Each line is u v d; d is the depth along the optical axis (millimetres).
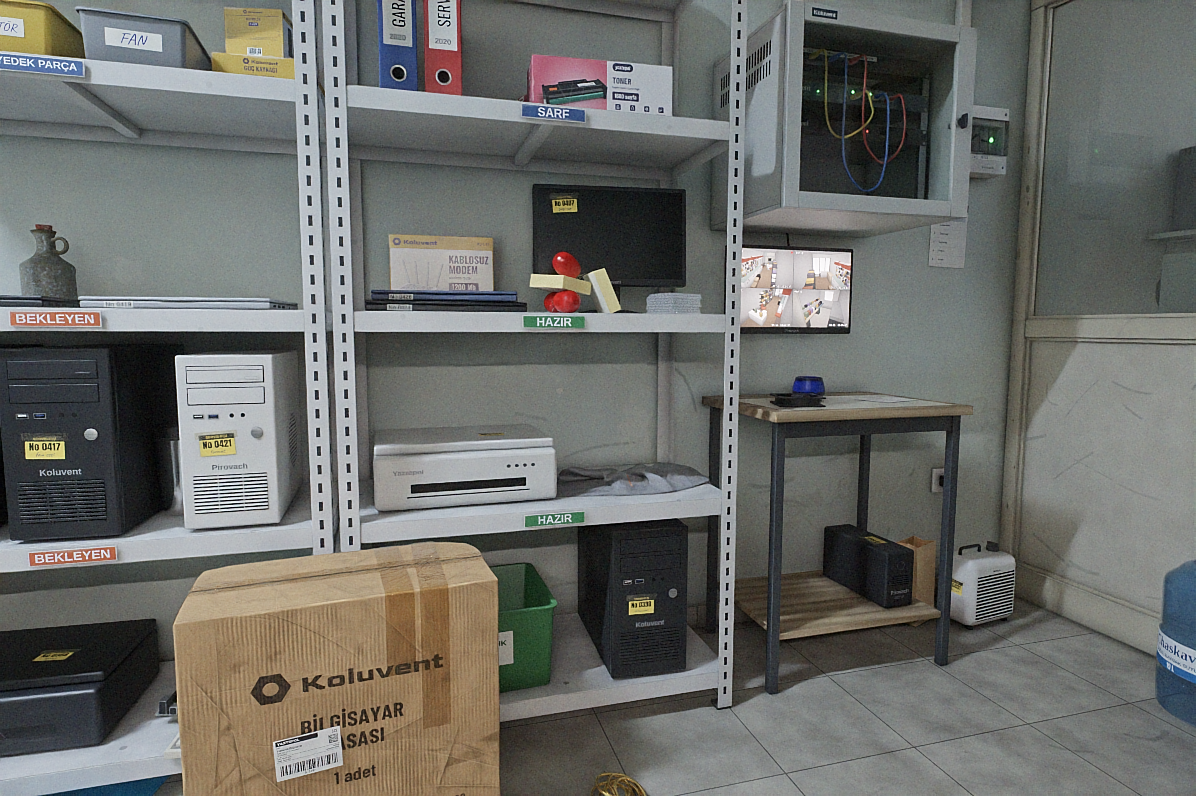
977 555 2176
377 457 1486
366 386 1797
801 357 2179
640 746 1539
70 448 1265
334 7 1302
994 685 1808
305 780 1115
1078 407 2202
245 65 1433
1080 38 2373
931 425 1830
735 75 1544
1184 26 2502
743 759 1494
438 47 1444
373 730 1149
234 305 1332
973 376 2379
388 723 1158
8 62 1166
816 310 2058
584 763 1478
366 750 1149
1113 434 2095
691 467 1900
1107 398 2111
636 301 2005
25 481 1253
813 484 2236
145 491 1412
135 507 1365
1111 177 2471
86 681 1376
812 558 2261
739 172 1569
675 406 2072
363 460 1813
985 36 2262
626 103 1578
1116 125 2455
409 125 1562
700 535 2136
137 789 1386
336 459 1793
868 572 1962
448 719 1198
